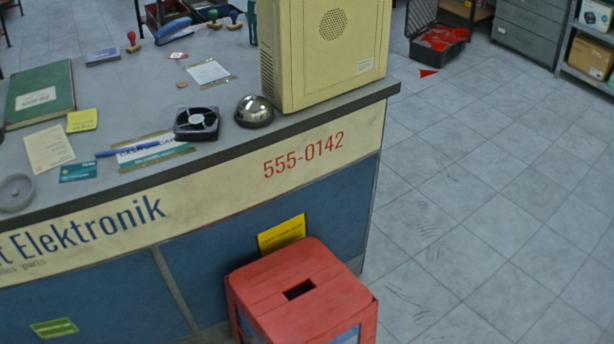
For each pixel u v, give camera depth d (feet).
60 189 2.178
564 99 8.214
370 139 3.639
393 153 6.961
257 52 3.838
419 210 5.767
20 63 9.750
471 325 3.916
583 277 4.182
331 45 2.932
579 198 5.562
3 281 2.054
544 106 8.018
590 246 4.640
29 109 2.810
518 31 9.853
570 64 8.766
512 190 5.956
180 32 4.182
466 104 8.216
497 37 10.490
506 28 10.161
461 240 5.180
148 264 2.783
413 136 7.358
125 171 2.388
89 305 2.594
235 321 3.303
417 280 4.647
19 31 11.770
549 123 7.473
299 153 3.197
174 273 2.976
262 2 2.732
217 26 4.267
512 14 9.885
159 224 2.698
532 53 9.631
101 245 2.472
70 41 10.976
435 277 4.661
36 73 3.326
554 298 4.007
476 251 4.969
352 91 3.252
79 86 3.272
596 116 7.545
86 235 2.373
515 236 5.107
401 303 4.347
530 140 7.050
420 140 7.249
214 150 2.619
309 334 2.549
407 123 7.712
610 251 4.449
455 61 9.863
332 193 3.661
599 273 4.158
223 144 2.676
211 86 3.310
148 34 11.309
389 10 3.133
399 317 4.161
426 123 7.693
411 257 4.998
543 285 4.241
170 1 10.930
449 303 4.265
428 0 10.108
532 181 6.083
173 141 2.683
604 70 7.935
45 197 2.095
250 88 3.292
